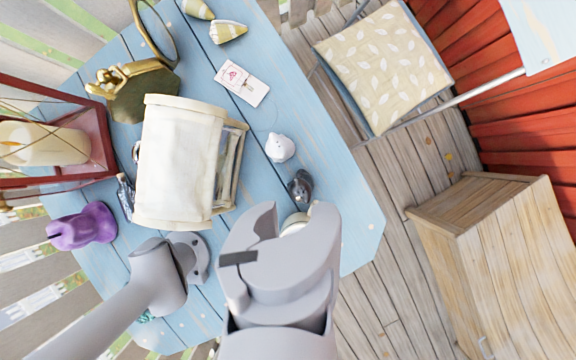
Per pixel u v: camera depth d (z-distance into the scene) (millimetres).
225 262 119
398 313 1202
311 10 1030
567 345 715
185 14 371
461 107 958
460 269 781
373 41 573
